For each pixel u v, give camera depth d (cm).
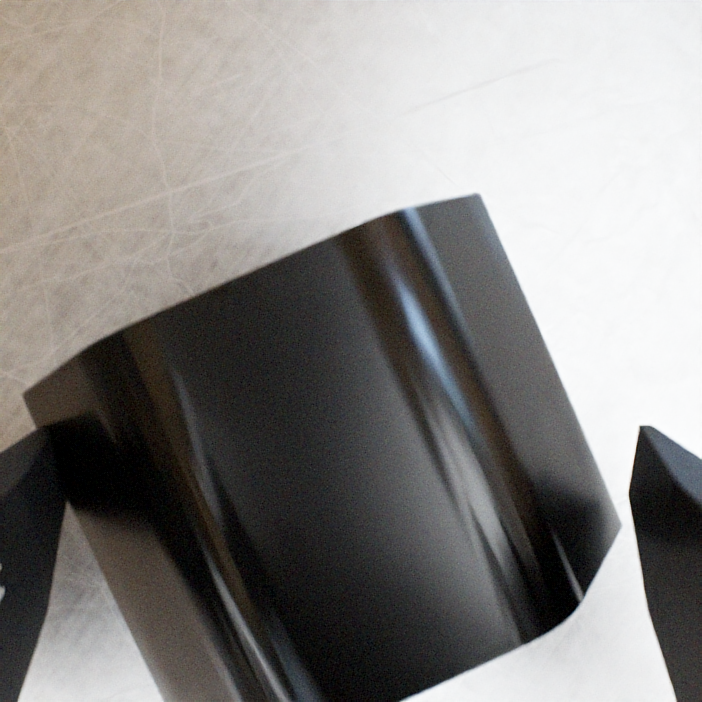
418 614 10.3
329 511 10.3
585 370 16.0
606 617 15.9
